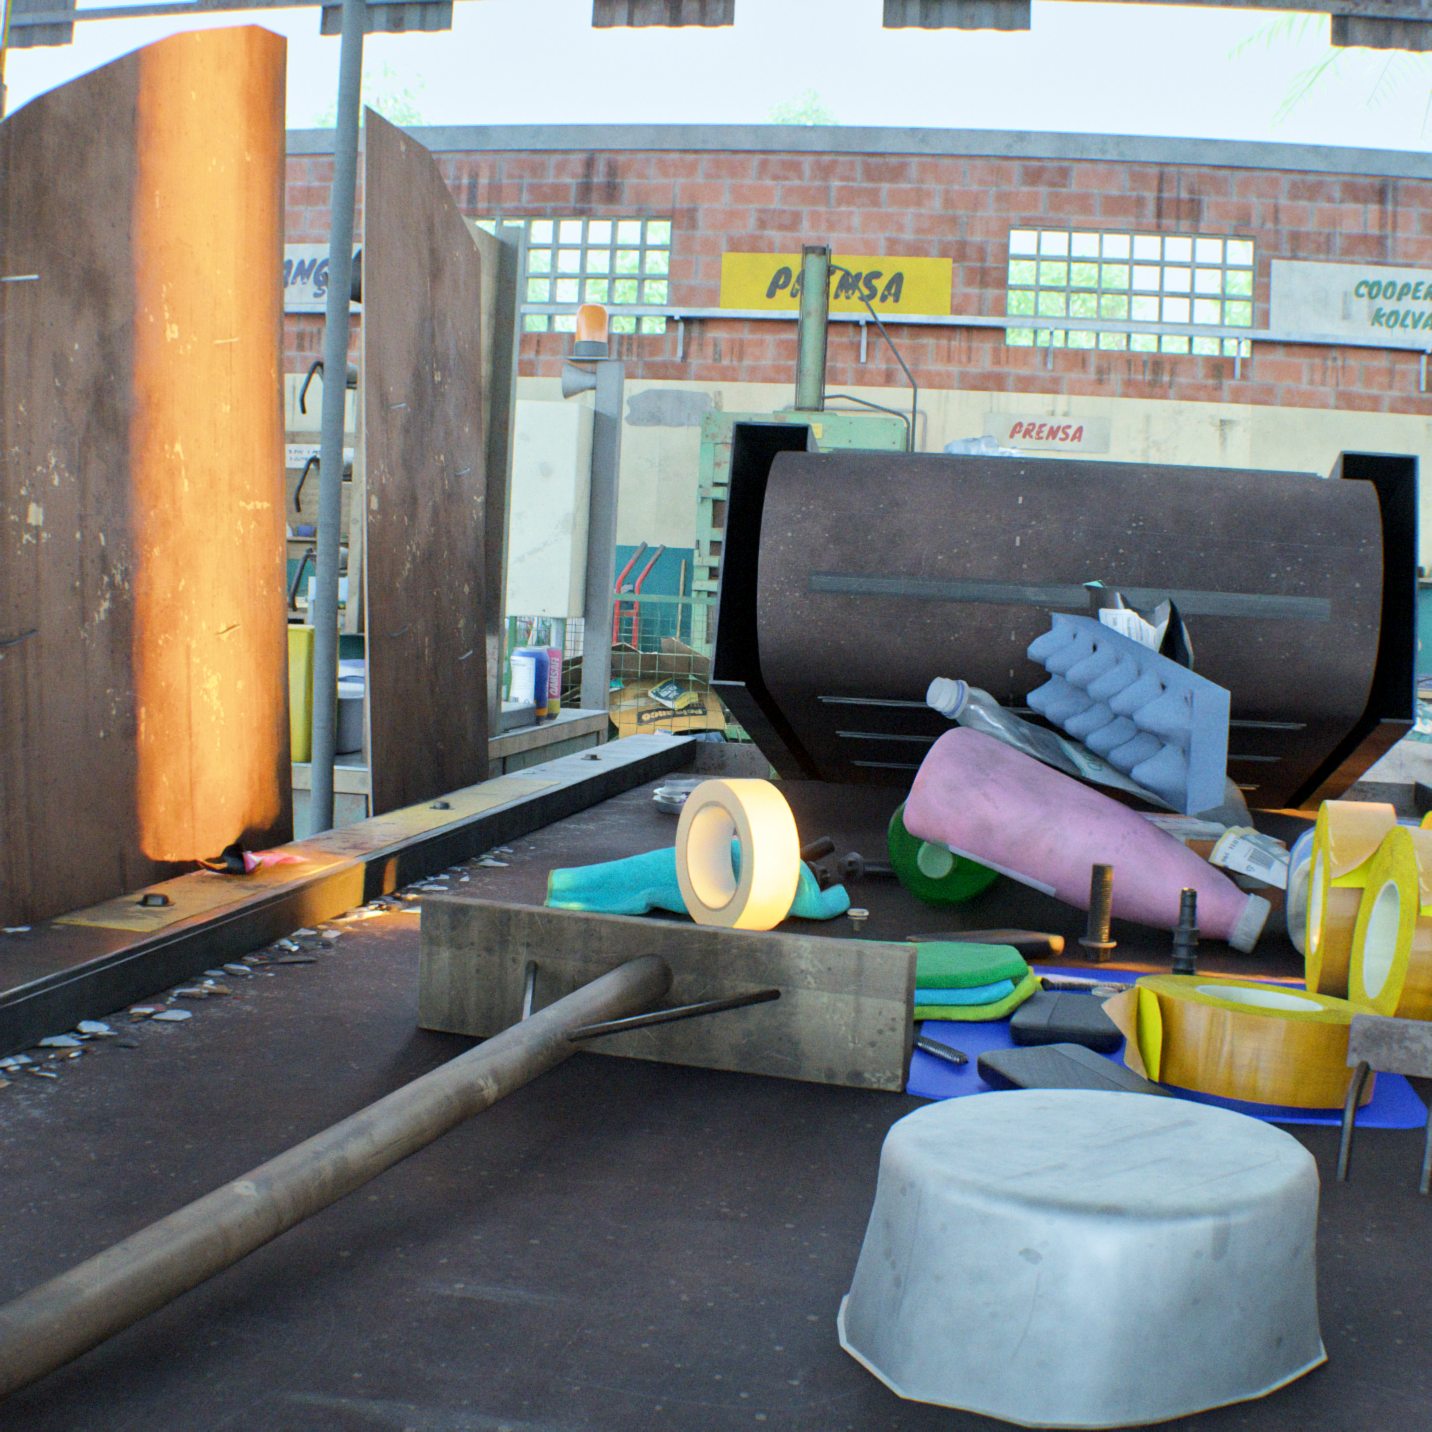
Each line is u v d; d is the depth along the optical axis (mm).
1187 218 12054
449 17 13034
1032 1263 583
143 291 1345
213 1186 770
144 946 1094
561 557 3912
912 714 2268
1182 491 2041
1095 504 2037
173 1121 859
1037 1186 599
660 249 12657
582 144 12618
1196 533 2005
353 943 1315
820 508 2070
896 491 2073
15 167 1156
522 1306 663
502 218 12788
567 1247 728
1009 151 12181
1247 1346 597
